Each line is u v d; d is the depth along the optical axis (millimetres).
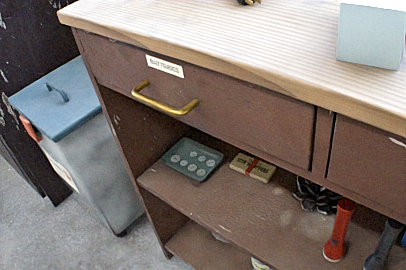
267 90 379
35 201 1384
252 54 374
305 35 392
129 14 508
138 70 532
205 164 858
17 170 1320
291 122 384
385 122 290
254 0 471
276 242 680
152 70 506
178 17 473
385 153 322
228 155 876
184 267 1096
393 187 339
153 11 503
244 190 788
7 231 1282
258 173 804
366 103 293
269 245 677
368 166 346
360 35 316
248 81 374
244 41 398
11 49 1001
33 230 1274
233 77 402
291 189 772
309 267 630
